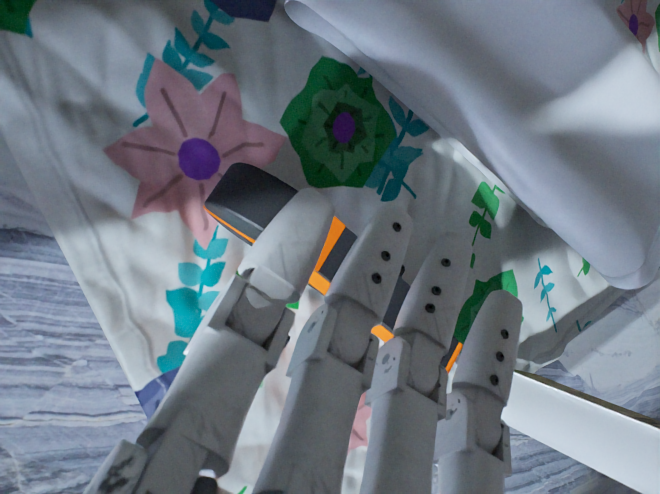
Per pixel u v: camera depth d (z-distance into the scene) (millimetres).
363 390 90
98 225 152
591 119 219
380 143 216
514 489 333
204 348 74
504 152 199
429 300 109
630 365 421
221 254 178
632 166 233
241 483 198
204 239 174
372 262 102
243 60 173
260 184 144
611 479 434
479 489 91
